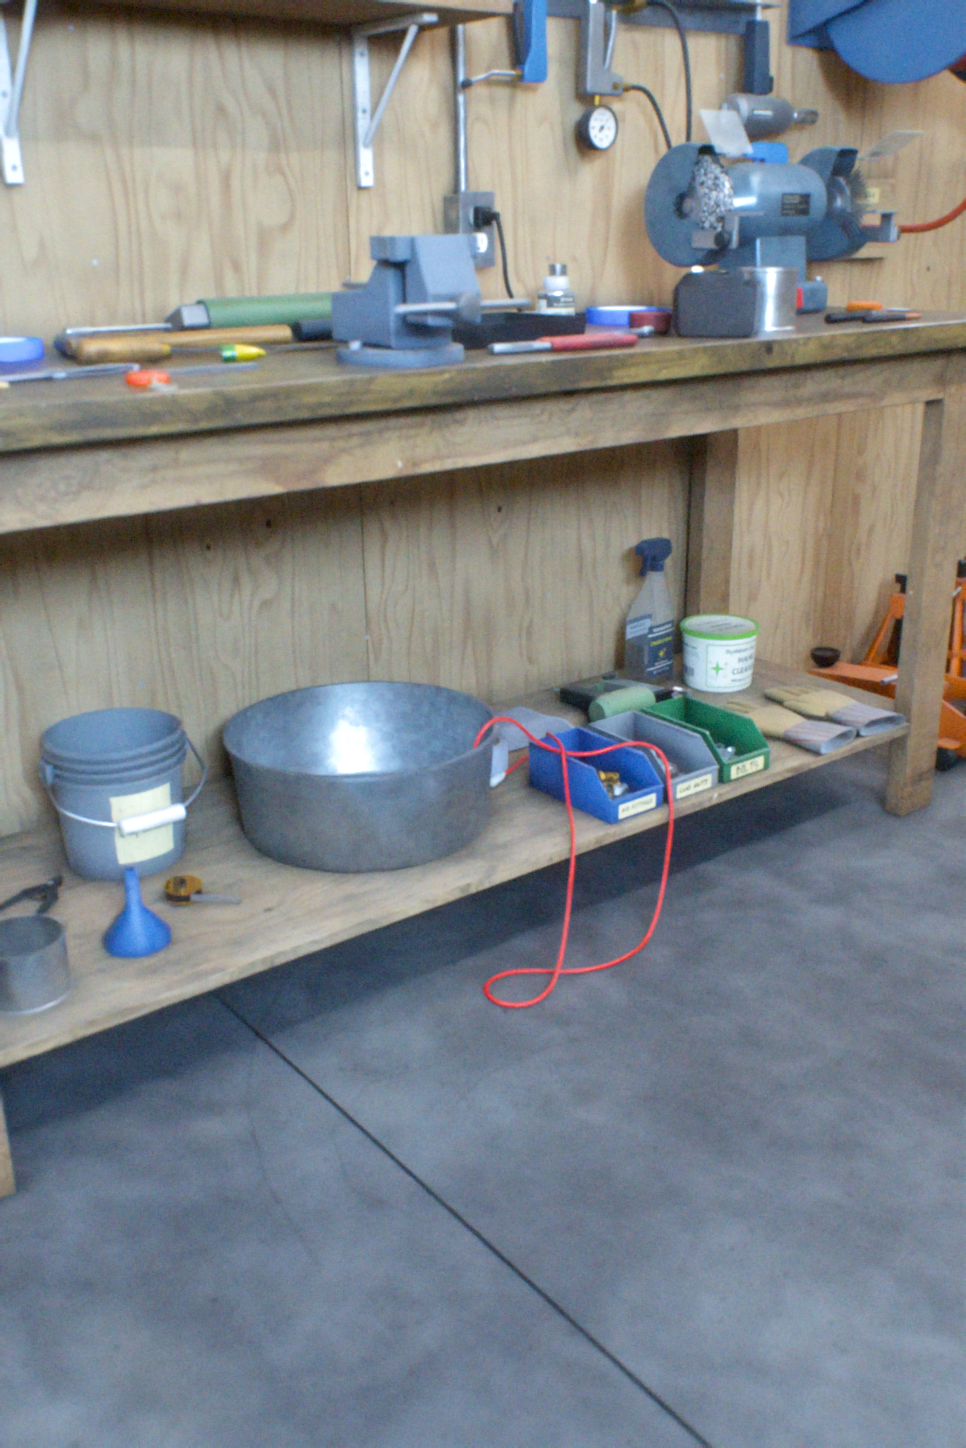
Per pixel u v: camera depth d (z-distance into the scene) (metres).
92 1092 1.680
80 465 1.331
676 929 2.046
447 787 1.834
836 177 2.287
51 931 1.584
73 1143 1.588
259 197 1.969
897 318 2.053
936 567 2.276
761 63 2.405
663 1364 1.271
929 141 2.837
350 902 1.759
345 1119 1.622
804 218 2.202
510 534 2.429
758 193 2.129
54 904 1.766
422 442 1.572
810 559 2.972
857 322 2.051
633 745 2.079
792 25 2.502
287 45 1.934
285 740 2.098
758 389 1.895
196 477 1.410
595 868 2.242
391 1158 1.563
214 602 2.101
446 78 2.104
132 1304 1.350
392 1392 1.244
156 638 2.057
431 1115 1.627
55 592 1.941
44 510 1.322
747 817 2.426
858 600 3.119
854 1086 1.671
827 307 2.405
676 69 2.376
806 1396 1.235
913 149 2.814
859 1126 1.598
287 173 1.986
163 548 2.024
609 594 2.623
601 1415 1.218
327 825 1.808
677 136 2.418
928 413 2.192
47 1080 1.706
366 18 1.913
